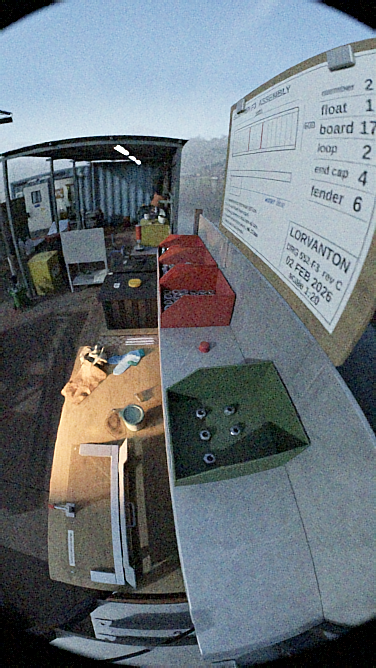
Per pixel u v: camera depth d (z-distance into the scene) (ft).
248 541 0.589
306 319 0.727
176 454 0.934
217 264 2.069
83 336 8.397
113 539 1.523
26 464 4.052
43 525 2.849
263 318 1.196
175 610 0.822
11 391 5.806
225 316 1.707
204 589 0.398
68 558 1.189
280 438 0.931
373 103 0.190
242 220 1.237
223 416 1.118
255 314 1.300
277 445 0.951
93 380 3.509
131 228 22.412
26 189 17.270
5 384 5.963
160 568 1.348
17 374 6.420
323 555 0.405
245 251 1.248
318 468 0.642
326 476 0.584
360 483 0.413
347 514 0.408
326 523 0.486
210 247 2.295
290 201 0.728
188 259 2.467
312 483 0.652
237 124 1.041
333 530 0.433
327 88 0.298
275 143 0.717
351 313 0.505
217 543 0.591
